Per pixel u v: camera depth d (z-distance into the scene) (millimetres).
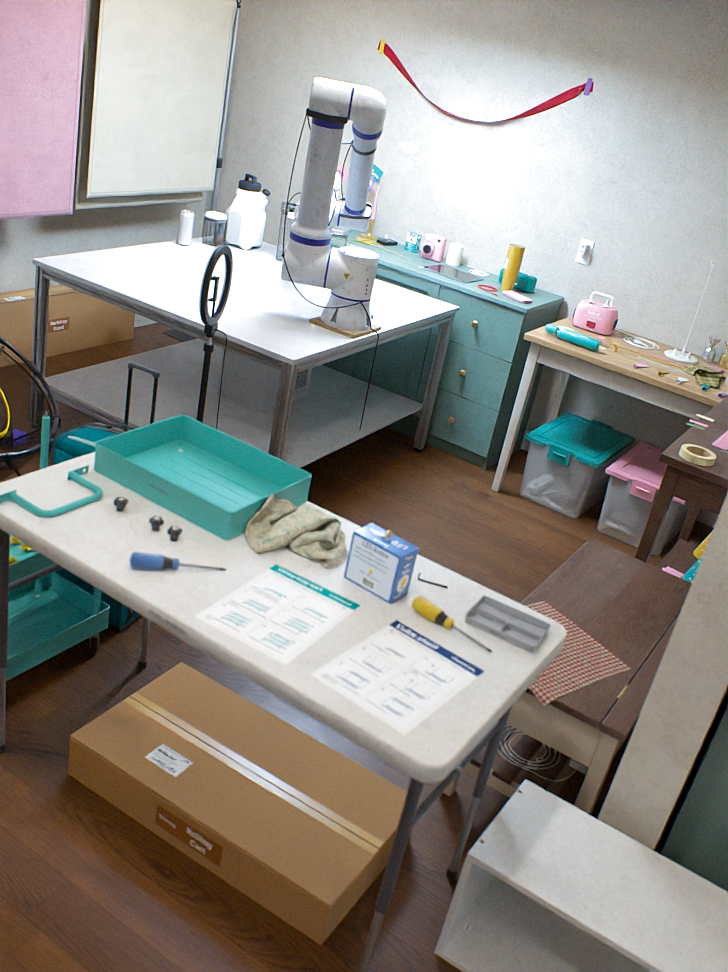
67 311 4868
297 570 2064
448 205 4809
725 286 4199
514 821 2094
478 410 4526
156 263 4074
